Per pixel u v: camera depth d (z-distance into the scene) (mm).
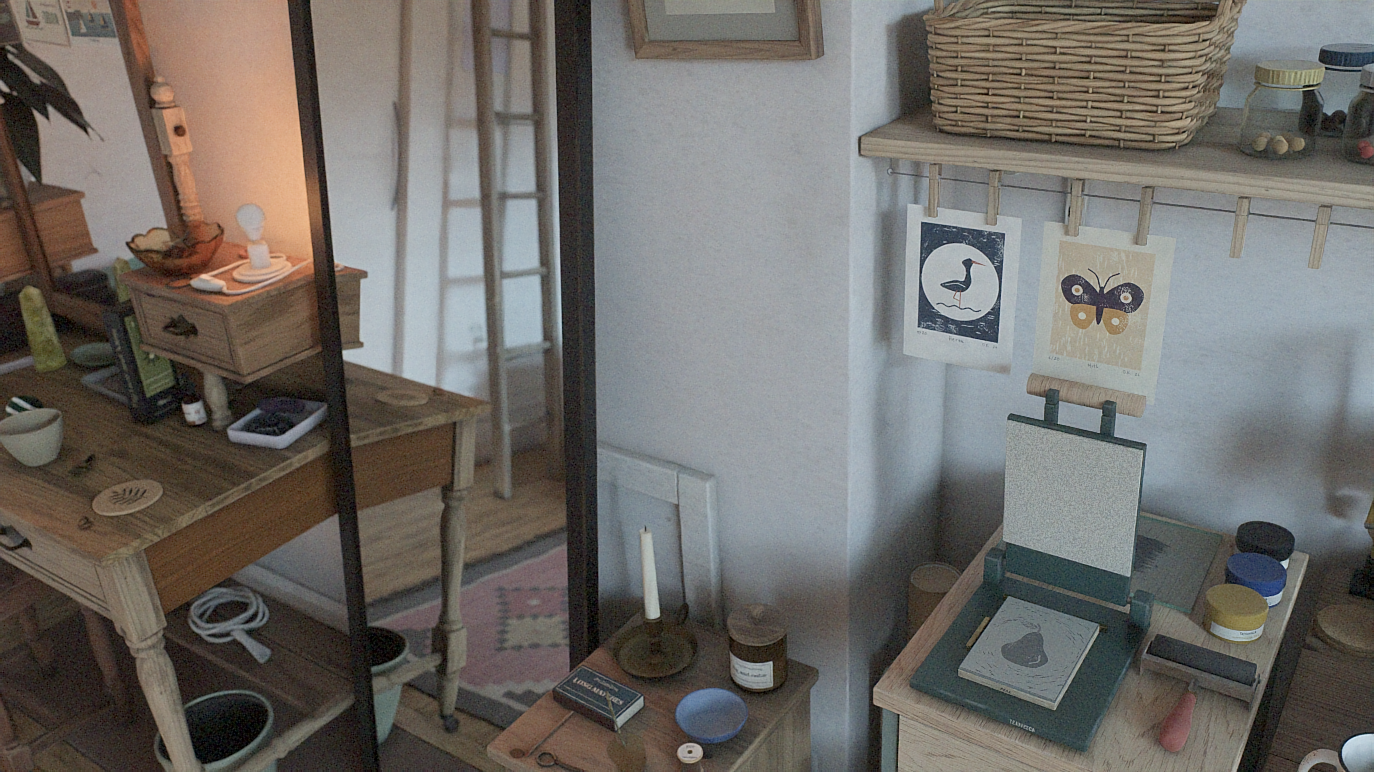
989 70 1214
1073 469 1227
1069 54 1165
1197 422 1512
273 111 1880
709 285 1495
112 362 2261
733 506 1625
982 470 1731
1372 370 1366
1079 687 1197
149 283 1853
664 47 1364
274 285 1811
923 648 1292
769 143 1359
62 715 2311
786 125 1337
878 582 1647
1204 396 1493
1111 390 1198
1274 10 1281
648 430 1664
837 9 1245
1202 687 1211
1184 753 1127
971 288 1311
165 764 2007
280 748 2029
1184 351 1486
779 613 1553
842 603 1576
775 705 1533
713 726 1497
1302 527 1486
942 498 1792
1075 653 1227
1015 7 1393
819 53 1265
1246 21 1301
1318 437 1431
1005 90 1218
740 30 1305
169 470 1866
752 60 1329
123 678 2540
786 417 1506
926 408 1663
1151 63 1127
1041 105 1205
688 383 1583
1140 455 1173
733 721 1501
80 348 2328
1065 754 1134
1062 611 1314
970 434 1718
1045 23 1162
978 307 1315
